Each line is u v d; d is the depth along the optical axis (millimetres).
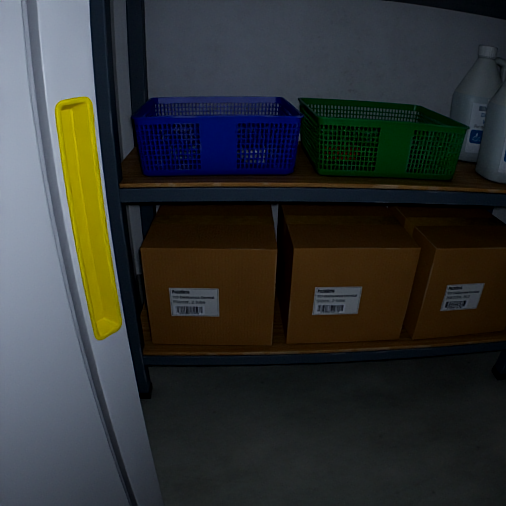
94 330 345
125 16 856
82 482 384
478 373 1012
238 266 816
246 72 933
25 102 241
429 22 884
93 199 313
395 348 911
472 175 810
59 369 327
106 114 640
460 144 723
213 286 837
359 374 1025
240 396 958
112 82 634
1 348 276
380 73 943
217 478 762
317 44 907
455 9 833
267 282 834
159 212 949
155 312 866
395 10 871
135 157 851
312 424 886
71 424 353
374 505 704
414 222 930
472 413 893
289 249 863
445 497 707
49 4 229
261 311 867
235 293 845
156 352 883
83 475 383
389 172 751
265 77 940
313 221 919
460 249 822
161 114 907
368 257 822
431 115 856
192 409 919
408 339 932
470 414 891
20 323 285
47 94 252
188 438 846
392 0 833
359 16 878
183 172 733
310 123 789
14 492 314
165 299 851
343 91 962
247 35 893
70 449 359
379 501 711
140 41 844
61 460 353
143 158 714
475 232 893
